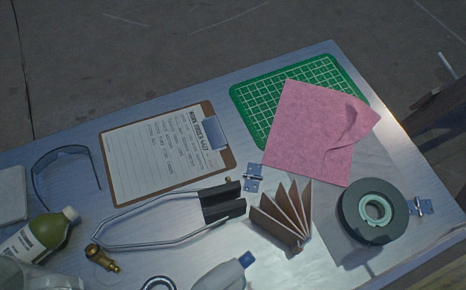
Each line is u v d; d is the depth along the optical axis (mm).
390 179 803
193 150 827
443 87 1290
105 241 722
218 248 720
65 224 689
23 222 736
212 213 682
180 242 724
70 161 812
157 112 885
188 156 819
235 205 692
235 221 748
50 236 655
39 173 795
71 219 697
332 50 1003
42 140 839
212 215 685
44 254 662
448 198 781
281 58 984
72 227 735
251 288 682
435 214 762
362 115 886
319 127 865
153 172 797
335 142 841
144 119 870
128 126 857
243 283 537
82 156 819
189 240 727
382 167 818
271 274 696
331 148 825
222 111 890
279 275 695
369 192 750
